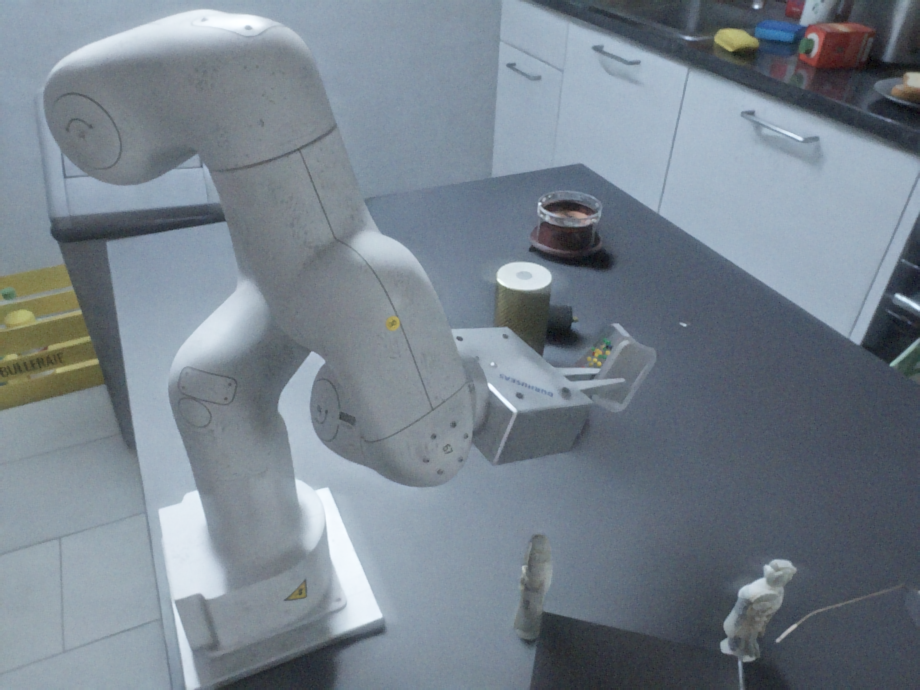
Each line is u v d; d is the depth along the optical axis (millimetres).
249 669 615
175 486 794
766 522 770
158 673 1349
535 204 1396
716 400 931
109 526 1623
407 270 405
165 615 666
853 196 1349
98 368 1987
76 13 1885
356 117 2360
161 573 703
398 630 659
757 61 1521
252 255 421
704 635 661
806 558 733
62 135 404
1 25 1832
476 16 2341
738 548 741
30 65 1905
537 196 1426
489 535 748
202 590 588
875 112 1263
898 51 1457
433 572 710
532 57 2241
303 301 404
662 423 893
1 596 1474
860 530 764
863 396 944
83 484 1723
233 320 535
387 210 1362
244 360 515
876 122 1253
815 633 665
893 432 889
